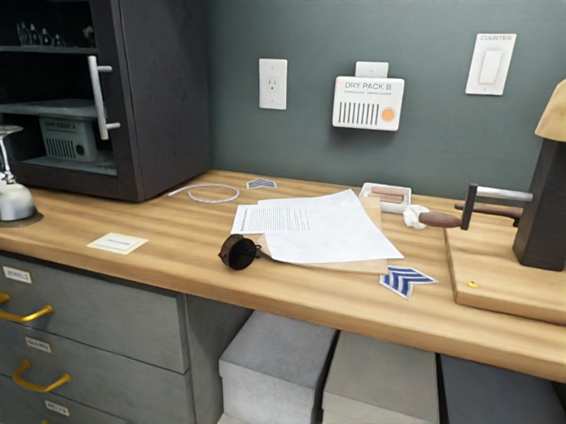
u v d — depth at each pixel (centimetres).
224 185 89.9
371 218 72.8
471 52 75.4
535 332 43.3
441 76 78.6
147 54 70.9
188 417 65.8
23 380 72.1
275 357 74.2
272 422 74.9
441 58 77.4
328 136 91.0
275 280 51.9
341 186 93.2
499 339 42.0
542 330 43.7
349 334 81.2
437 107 81.0
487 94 77.1
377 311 46.1
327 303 47.3
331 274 53.9
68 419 79.7
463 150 82.4
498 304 46.2
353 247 61.3
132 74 67.9
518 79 74.5
